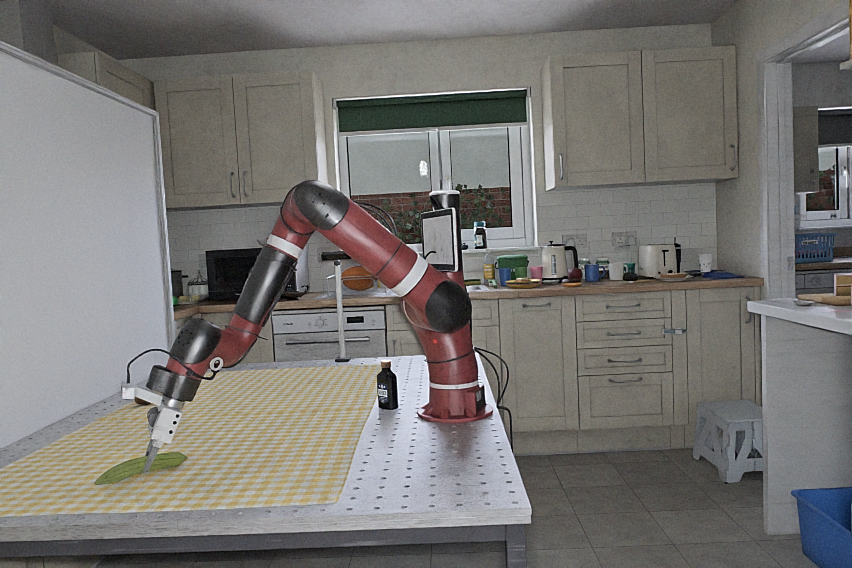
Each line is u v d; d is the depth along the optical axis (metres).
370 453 1.514
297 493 1.287
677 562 2.344
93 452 1.626
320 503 1.231
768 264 3.349
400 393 2.104
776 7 3.146
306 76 3.664
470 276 4.040
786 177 3.310
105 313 2.274
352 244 1.487
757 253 3.474
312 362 2.754
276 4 3.252
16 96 1.837
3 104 1.779
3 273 1.748
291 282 3.643
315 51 3.980
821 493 2.361
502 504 1.185
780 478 2.490
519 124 4.009
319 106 3.845
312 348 3.503
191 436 1.727
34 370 1.861
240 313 1.591
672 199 3.971
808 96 5.012
